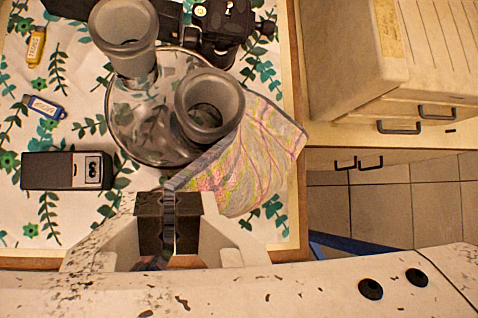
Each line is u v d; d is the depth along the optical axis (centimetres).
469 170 135.5
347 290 6.2
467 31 42.5
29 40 34.7
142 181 35.2
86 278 5.8
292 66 40.7
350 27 40.9
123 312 5.2
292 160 36.1
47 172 29.5
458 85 39.6
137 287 5.8
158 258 10.2
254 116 33.3
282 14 41.5
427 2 41.8
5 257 31.4
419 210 127.0
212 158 14.0
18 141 33.2
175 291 5.8
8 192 32.3
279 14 41.4
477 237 132.0
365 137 58.3
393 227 123.5
